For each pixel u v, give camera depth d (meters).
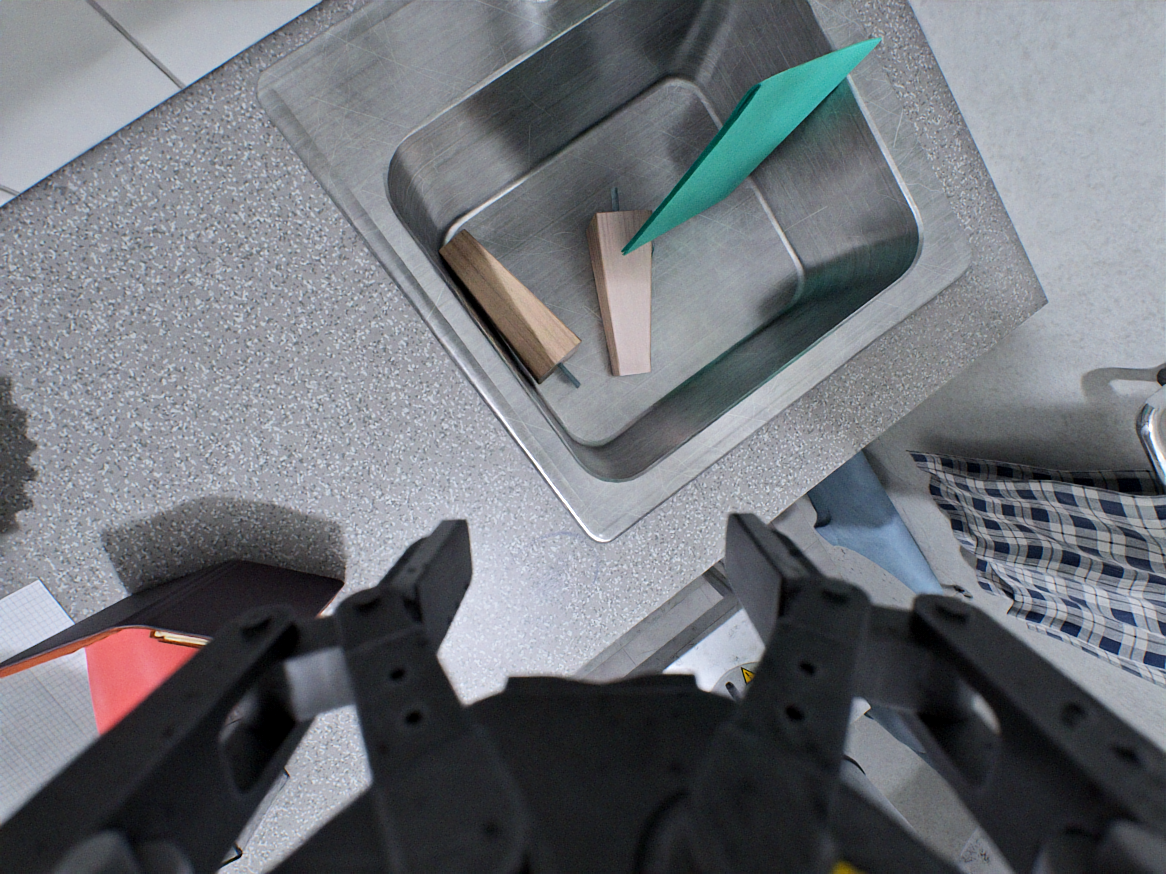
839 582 0.086
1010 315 0.481
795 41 0.442
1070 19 0.351
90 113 0.317
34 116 0.298
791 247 0.609
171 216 0.353
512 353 0.569
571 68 0.430
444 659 0.424
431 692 0.058
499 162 0.492
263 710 0.080
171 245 0.355
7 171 0.315
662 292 0.591
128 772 0.053
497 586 0.425
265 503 0.386
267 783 0.074
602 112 0.538
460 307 0.391
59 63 0.282
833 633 0.074
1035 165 0.426
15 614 0.364
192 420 0.370
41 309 0.346
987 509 0.645
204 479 0.376
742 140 0.390
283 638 0.079
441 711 0.055
